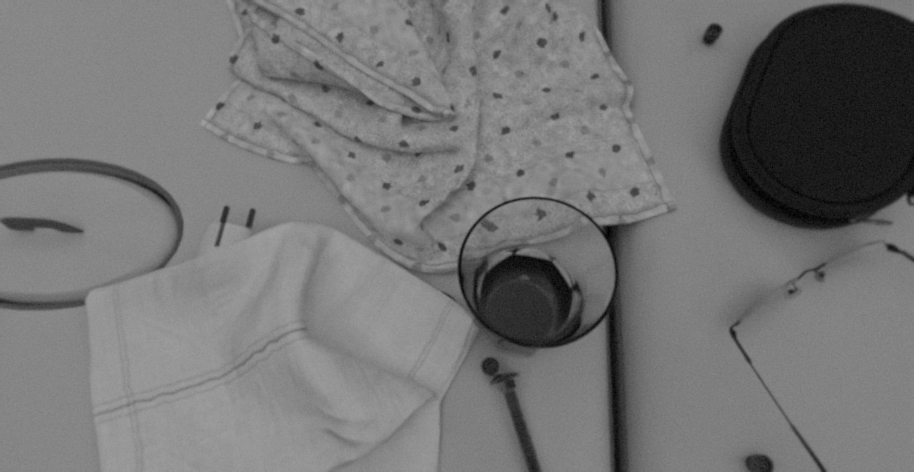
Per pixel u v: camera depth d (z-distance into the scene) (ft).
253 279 1.380
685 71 1.622
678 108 1.584
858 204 1.345
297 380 1.238
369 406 1.220
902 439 1.285
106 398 1.377
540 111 1.547
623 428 1.406
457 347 1.358
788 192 1.362
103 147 1.638
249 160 1.600
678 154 1.538
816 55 1.478
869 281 1.400
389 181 1.527
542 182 1.499
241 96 1.650
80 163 1.626
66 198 1.592
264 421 1.324
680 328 1.386
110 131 1.655
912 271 1.404
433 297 1.396
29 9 1.817
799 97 1.442
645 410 1.357
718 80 1.607
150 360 1.407
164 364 1.404
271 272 1.351
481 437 1.326
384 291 1.423
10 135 1.667
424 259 1.454
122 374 1.392
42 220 1.476
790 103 1.437
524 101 1.573
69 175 1.615
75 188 1.601
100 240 1.544
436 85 1.540
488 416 1.341
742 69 1.614
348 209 1.522
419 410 1.326
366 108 1.587
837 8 1.528
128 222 1.557
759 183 1.388
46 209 1.584
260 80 1.623
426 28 1.692
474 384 1.366
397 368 1.374
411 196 1.472
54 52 1.758
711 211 1.480
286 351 1.225
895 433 1.289
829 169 1.373
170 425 1.361
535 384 1.359
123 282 1.437
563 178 1.476
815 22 1.511
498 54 1.652
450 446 1.323
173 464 1.322
